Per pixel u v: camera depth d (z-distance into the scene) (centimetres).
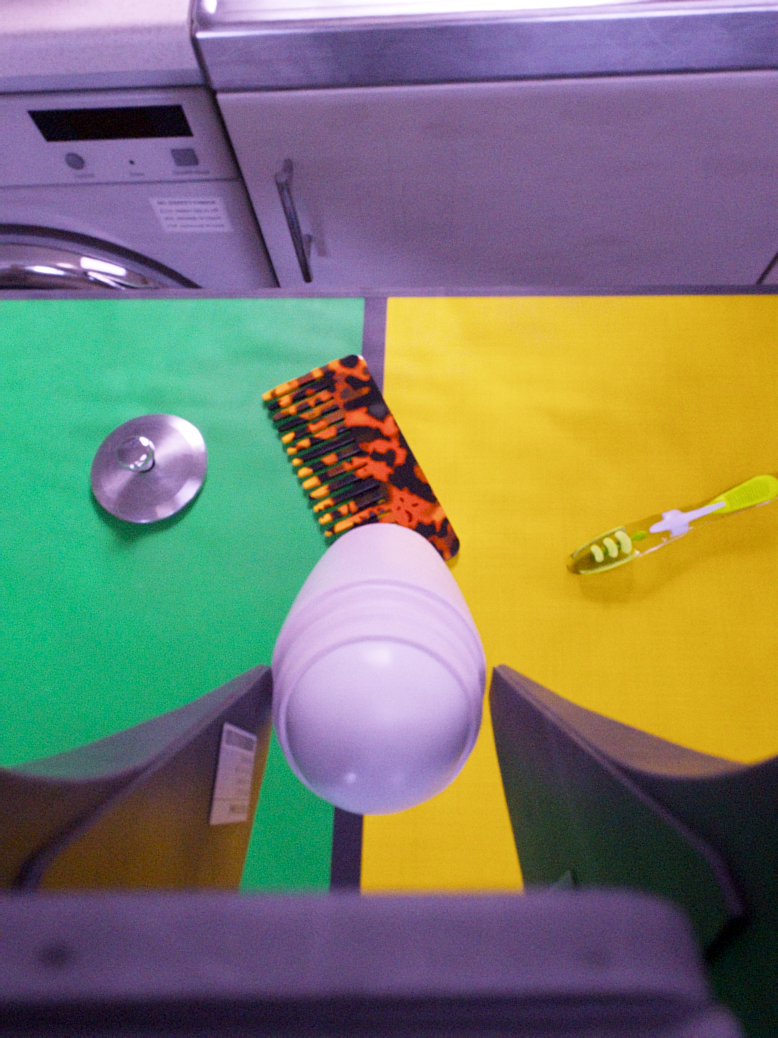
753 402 37.9
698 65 52.3
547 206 66.3
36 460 39.2
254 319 41.6
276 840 31.8
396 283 77.6
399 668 11.7
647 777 6.8
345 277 76.8
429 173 62.7
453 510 36.7
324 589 14.0
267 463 38.3
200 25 50.4
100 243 78.1
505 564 35.6
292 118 57.4
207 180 68.3
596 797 8.0
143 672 34.7
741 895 5.1
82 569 36.8
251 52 51.8
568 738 8.9
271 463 38.3
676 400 38.2
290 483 37.8
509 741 12.5
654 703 32.9
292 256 73.6
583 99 55.3
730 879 5.3
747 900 5.1
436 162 61.5
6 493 38.6
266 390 39.9
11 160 65.6
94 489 37.8
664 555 35.3
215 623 35.4
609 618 34.3
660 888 6.3
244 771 11.6
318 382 39.4
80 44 51.4
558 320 40.4
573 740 8.7
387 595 13.8
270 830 31.9
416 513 36.4
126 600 36.1
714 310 40.0
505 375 39.3
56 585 36.6
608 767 7.6
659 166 61.6
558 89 54.5
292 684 12.3
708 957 5.6
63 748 33.7
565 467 37.2
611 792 7.5
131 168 66.3
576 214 67.3
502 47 51.1
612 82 53.9
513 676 12.7
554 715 9.9
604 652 33.8
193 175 67.0
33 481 38.8
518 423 38.3
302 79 53.8
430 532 36.0
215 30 50.2
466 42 50.8
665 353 39.2
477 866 30.9
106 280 76.9
